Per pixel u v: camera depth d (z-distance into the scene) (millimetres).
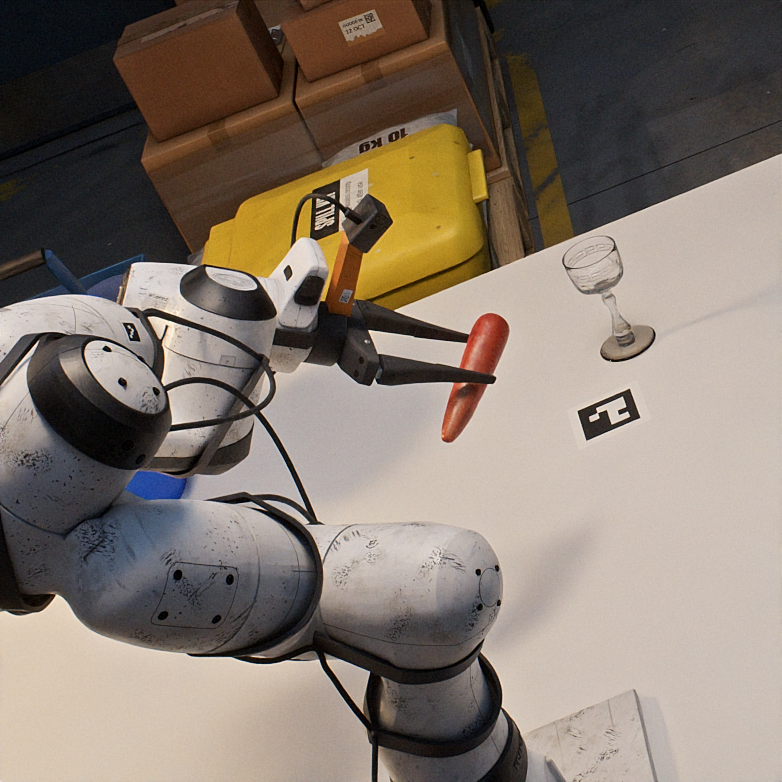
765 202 2554
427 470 2252
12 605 1224
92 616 1219
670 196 4249
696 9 5190
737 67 4750
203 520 1269
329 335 1741
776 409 2115
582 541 2022
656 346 2322
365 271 2729
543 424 2254
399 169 2949
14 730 2074
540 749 1741
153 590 1215
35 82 5991
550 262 2615
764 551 1903
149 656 2110
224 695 2000
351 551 1439
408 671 1432
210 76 4186
